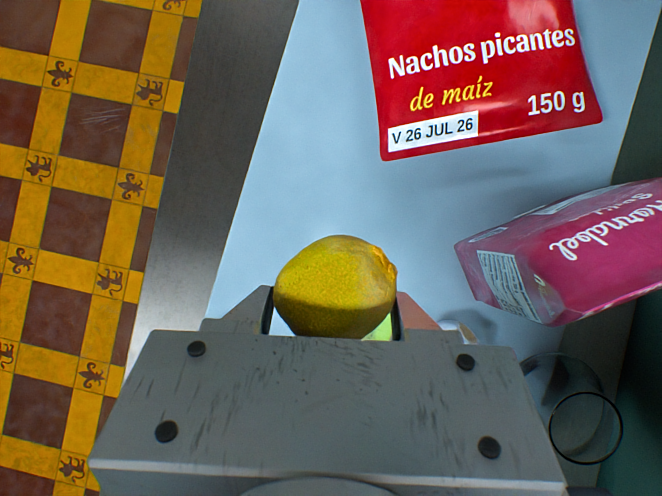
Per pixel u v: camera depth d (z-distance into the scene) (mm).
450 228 425
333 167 430
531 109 386
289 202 432
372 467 112
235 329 164
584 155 420
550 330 421
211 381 132
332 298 170
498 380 136
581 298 216
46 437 1318
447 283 425
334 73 430
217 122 439
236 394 128
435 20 374
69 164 1318
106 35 1315
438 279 425
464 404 128
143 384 130
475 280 395
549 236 269
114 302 1311
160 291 441
